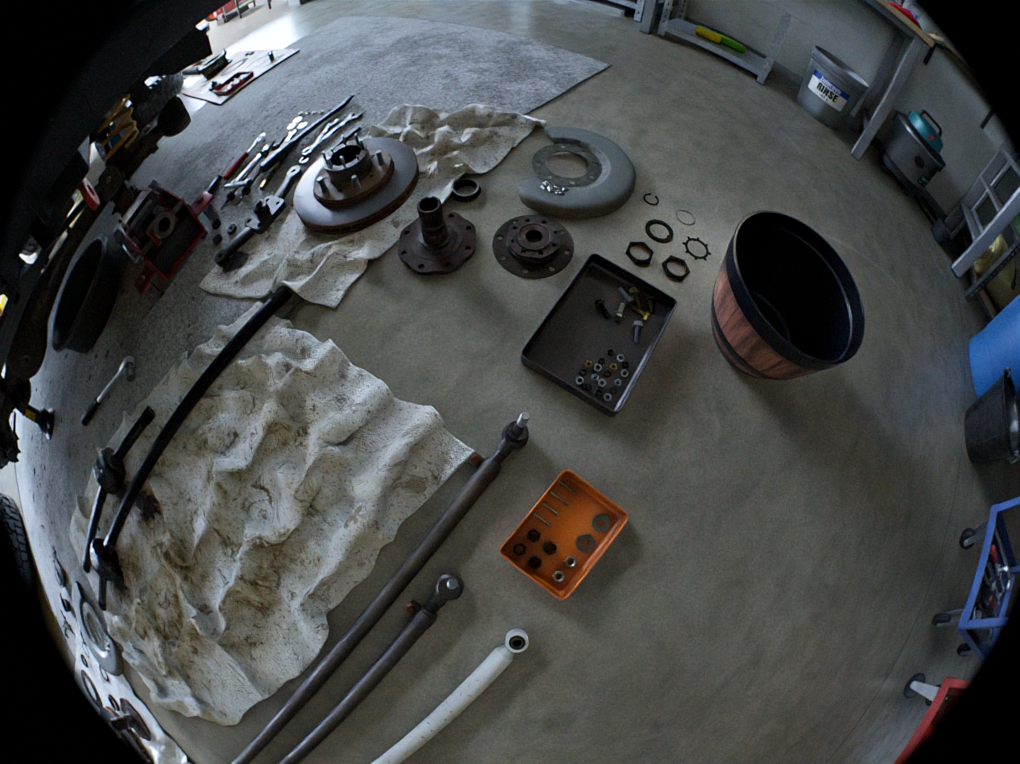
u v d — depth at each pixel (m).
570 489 0.635
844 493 0.638
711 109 1.060
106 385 0.651
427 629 0.552
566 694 0.517
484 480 0.615
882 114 0.806
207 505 0.545
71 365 0.660
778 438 0.679
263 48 1.364
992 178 0.522
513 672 0.531
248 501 0.598
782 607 0.562
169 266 0.731
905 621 0.500
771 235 0.649
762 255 0.696
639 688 0.519
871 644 0.497
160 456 0.600
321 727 0.434
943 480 0.636
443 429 0.664
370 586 0.572
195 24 0.191
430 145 0.888
